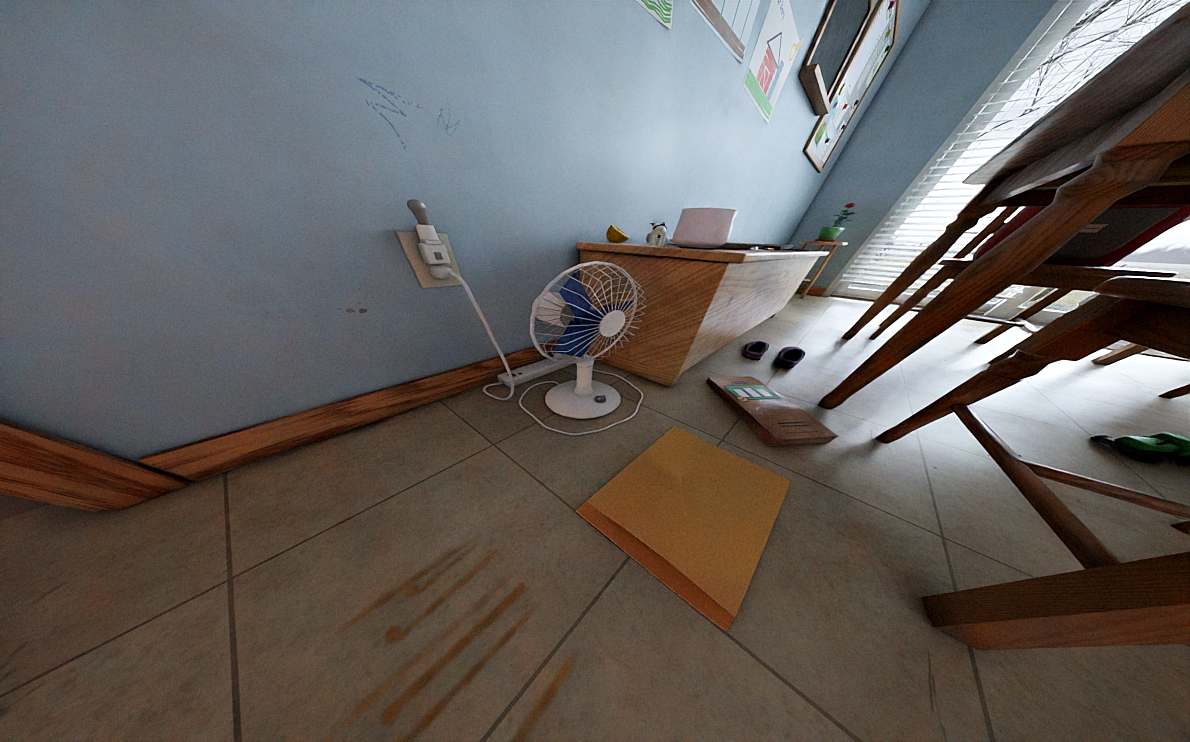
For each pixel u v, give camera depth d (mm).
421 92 317
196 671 221
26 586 265
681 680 229
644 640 251
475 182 408
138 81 212
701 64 565
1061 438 568
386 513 350
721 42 567
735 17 554
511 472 419
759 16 596
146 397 308
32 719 197
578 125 464
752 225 1309
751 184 1046
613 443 489
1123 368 967
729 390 641
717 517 356
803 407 630
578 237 607
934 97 1339
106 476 313
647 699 219
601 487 402
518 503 372
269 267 315
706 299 486
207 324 308
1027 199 707
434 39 301
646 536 324
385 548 312
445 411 551
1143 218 705
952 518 383
